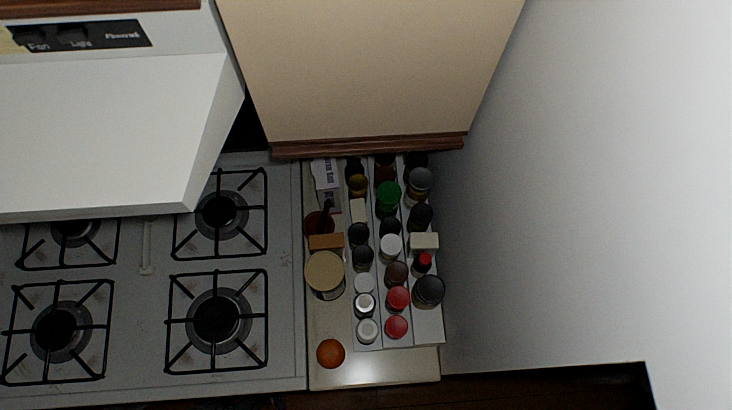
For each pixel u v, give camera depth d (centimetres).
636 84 29.7
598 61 33.9
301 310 108.0
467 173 72.2
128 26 43.8
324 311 108.8
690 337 26.3
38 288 110.5
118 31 44.3
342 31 46.3
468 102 60.2
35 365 104.8
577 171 38.0
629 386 191.3
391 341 99.6
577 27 36.5
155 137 48.1
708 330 24.9
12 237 114.5
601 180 34.5
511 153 52.8
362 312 92.9
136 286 111.1
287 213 117.9
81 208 47.9
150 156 48.0
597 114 34.5
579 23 36.1
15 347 106.0
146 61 48.1
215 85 48.4
